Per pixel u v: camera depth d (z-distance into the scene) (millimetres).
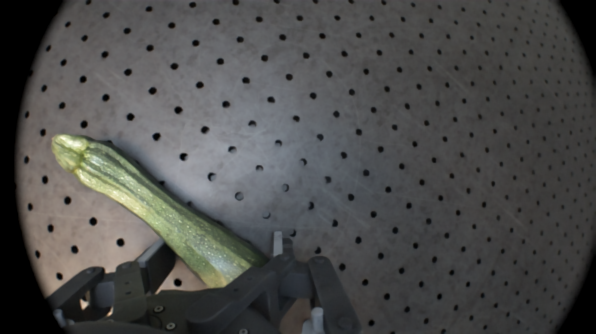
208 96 195
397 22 244
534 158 273
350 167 217
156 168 181
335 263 206
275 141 209
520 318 249
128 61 183
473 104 256
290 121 208
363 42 232
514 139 267
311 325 96
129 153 178
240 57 204
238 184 194
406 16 247
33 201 156
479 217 245
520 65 283
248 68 204
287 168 204
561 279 272
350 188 215
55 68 168
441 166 239
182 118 189
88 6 177
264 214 208
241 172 195
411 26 247
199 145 190
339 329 85
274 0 218
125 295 94
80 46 174
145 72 185
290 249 158
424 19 253
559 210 278
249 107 202
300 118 211
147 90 184
